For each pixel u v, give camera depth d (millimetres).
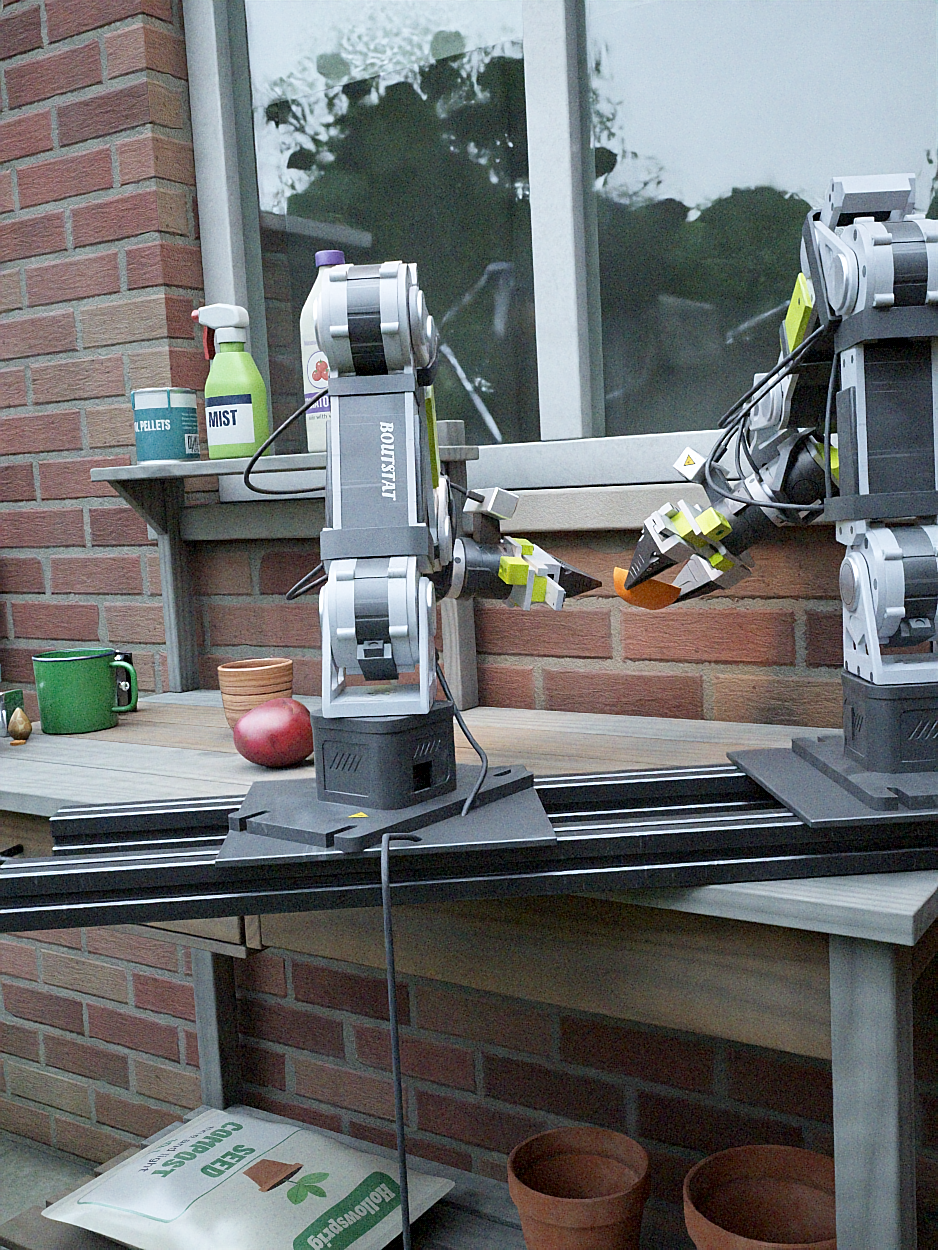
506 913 1046
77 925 878
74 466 2039
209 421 1683
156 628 1983
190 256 1931
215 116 1899
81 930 2169
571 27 1596
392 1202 1558
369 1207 1538
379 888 887
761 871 901
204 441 1962
